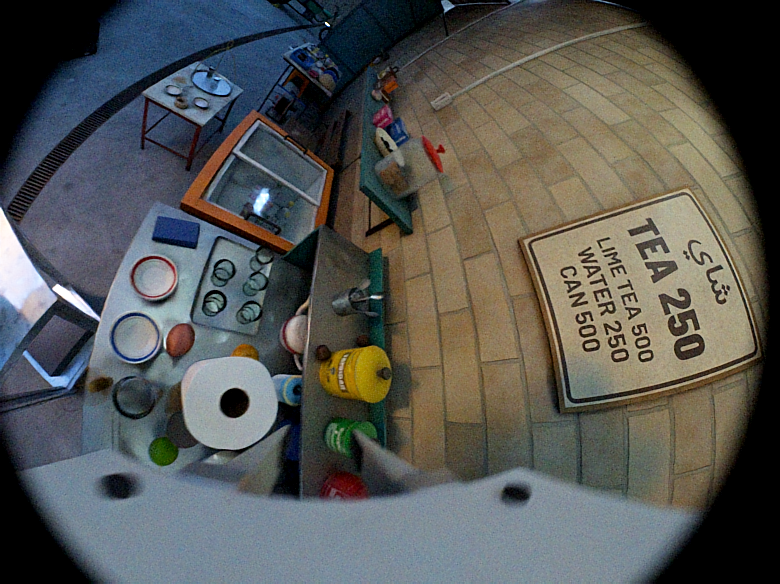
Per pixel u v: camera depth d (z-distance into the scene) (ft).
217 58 3.957
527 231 1.234
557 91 1.142
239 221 1.846
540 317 1.067
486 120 1.684
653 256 0.617
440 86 2.429
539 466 0.812
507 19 1.749
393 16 4.452
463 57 2.273
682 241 0.480
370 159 1.637
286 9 8.444
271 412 0.850
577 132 1.019
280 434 0.290
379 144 1.794
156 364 1.036
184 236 1.302
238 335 1.581
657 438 0.429
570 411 0.789
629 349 0.655
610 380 0.690
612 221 0.810
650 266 0.628
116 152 2.091
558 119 1.138
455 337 1.417
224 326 1.496
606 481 0.537
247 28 5.080
